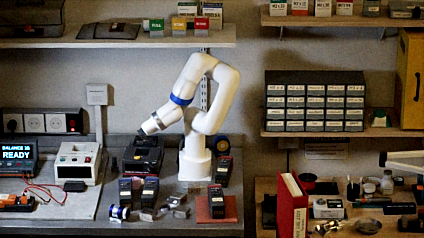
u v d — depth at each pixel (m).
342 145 4.383
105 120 4.358
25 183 4.055
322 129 4.093
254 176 4.443
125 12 4.167
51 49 4.235
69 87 4.301
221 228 3.753
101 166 4.191
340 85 4.114
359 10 4.068
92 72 4.273
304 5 3.991
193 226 3.768
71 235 3.808
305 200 3.639
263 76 4.266
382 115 4.127
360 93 4.037
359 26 3.941
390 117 4.207
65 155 4.073
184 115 4.055
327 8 3.981
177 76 4.273
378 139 4.370
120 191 3.896
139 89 4.299
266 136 4.086
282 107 4.043
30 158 4.150
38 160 4.191
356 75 4.075
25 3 4.016
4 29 3.985
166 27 4.101
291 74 4.087
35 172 4.129
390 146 4.382
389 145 4.380
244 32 4.191
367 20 3.954
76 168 4.001
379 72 4.249
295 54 4.225
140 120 4.355
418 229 3.980
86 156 4.064
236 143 4.369
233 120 4.347
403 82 4.052
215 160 4.265
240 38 4.202
